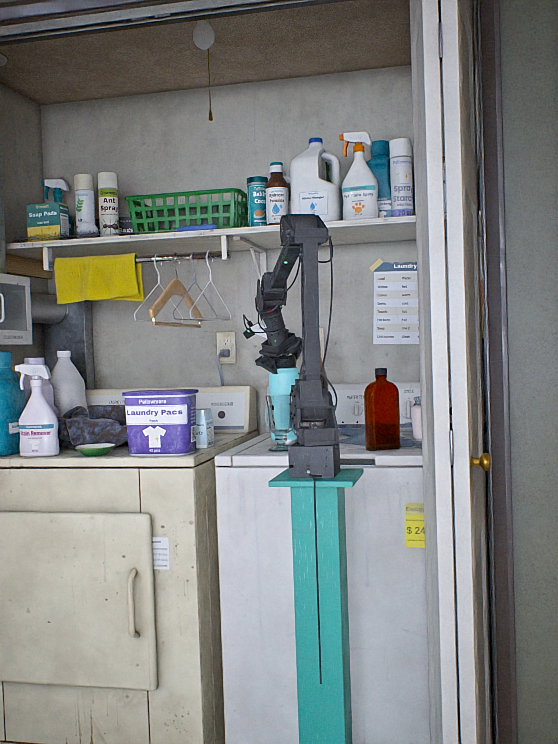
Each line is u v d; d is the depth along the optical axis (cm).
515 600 173.5
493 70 168.9
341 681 167.4
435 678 165.9
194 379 290.4
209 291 287.8
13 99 281.0
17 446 227.0
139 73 268.8
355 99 273.9
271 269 282.6
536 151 169.0
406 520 198.3
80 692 217.4
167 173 289.6
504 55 169.6
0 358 227.5
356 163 237.9
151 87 283.3
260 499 206.3
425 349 166.0
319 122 276.8
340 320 277.9
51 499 217.1
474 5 223.8
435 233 142.6
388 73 271.1
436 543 146.4
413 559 198.4
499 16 168.1
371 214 236.5
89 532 211.5
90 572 211.9
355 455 202.8
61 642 214.5
